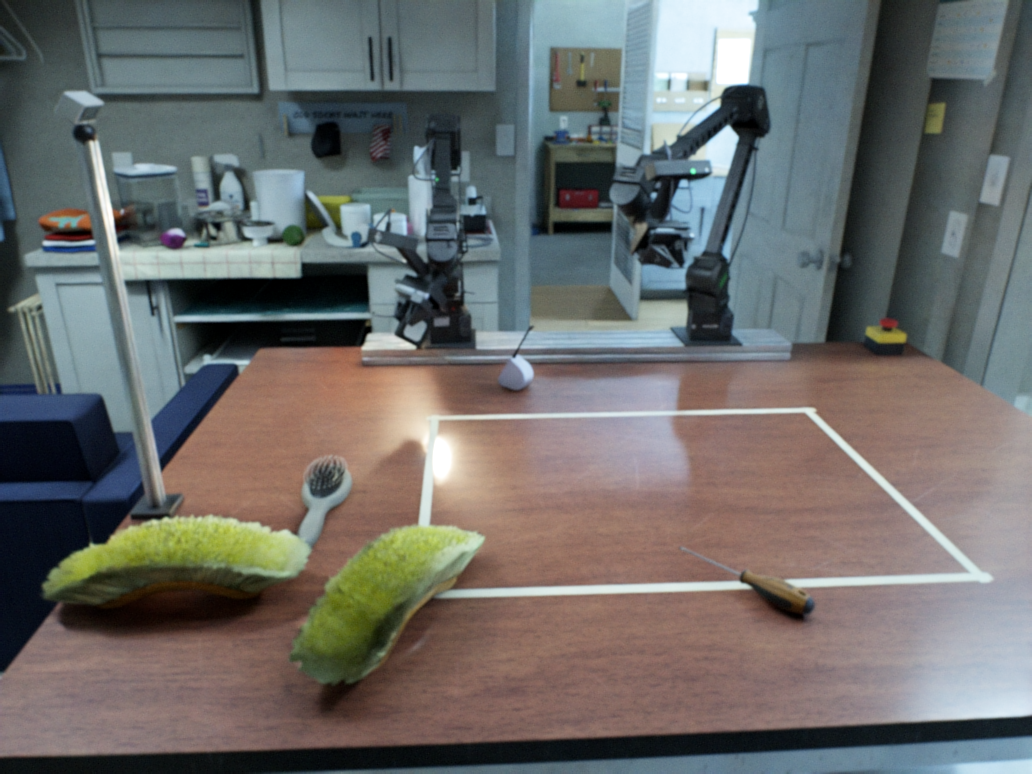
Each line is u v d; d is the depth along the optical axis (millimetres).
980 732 776
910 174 2134
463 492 1194
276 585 967
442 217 1501
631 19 4850
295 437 1375
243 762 731
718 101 5232
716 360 1778
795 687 807
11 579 1555
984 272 1843
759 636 883
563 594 955
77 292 2437
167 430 1787
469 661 842
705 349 1765
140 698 784
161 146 2826
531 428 1420
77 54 2683
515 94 2865
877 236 2312
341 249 2449
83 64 2697
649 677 821
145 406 1074
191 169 2867
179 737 737
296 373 1680
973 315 1888
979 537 1082
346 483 1182
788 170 2561
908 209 2149
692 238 1368
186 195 2901
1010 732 779
